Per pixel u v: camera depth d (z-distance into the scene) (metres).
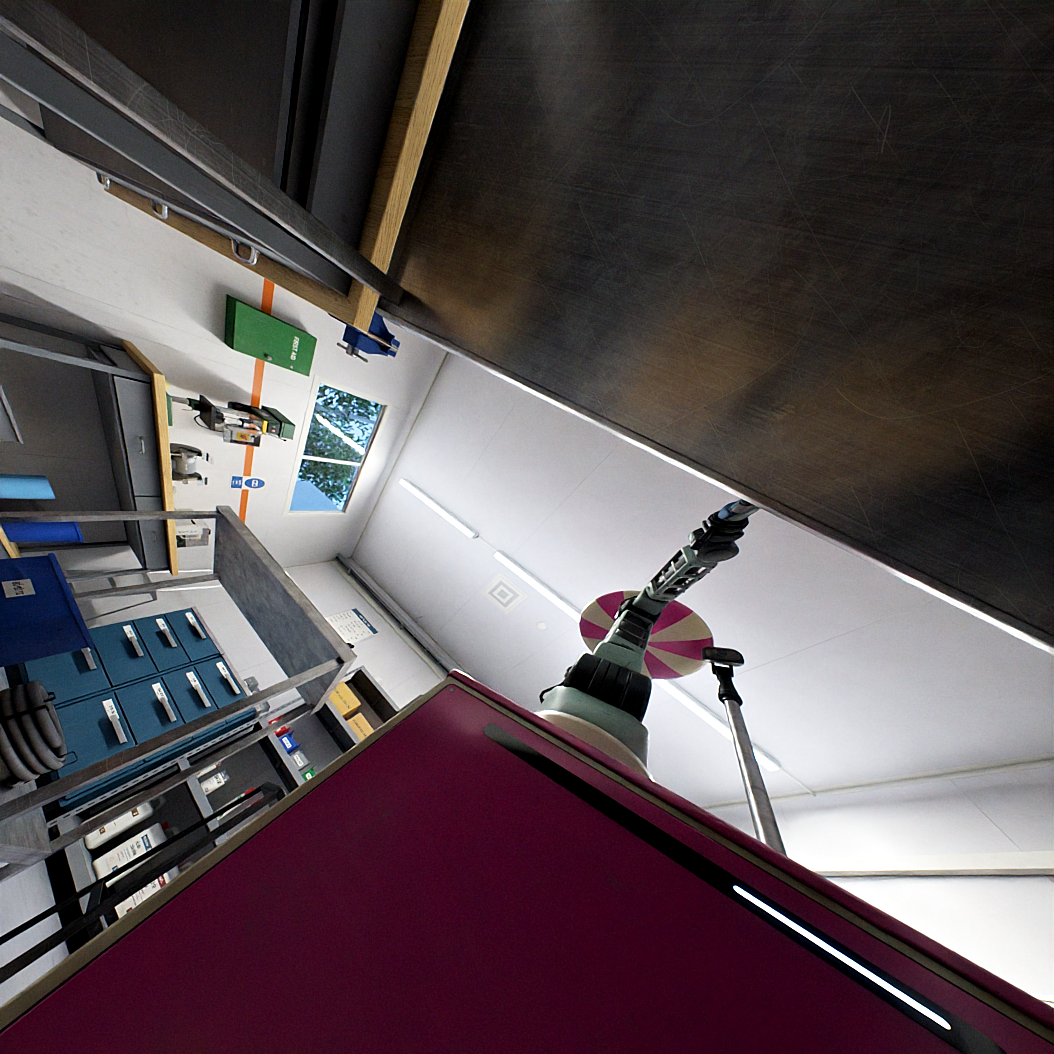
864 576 1.779
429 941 0.150
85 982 0.125
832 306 0.273
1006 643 1.559
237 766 2.221
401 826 0.196
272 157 0.473
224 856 0.171
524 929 0.159
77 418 1.782
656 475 2.240
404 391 3.016
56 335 1.468
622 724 0.354
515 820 0.210
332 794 0.209
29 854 0.662
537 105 0.356
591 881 0.183
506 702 0.320
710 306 0.316
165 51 0.561
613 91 0.318
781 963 0.160
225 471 2.556
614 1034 0.132
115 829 1.622
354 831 0.190
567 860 0.191
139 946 0.136
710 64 0.278
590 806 0.226
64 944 1.273
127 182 0.825
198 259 1.596
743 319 0.305
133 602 2.821
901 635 1.755
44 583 0.910
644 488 2.304
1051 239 0.213
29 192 1.209
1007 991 0.162
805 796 2.191
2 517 0.881
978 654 1.617
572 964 0.149
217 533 1.408
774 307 0.292
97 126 0.359
